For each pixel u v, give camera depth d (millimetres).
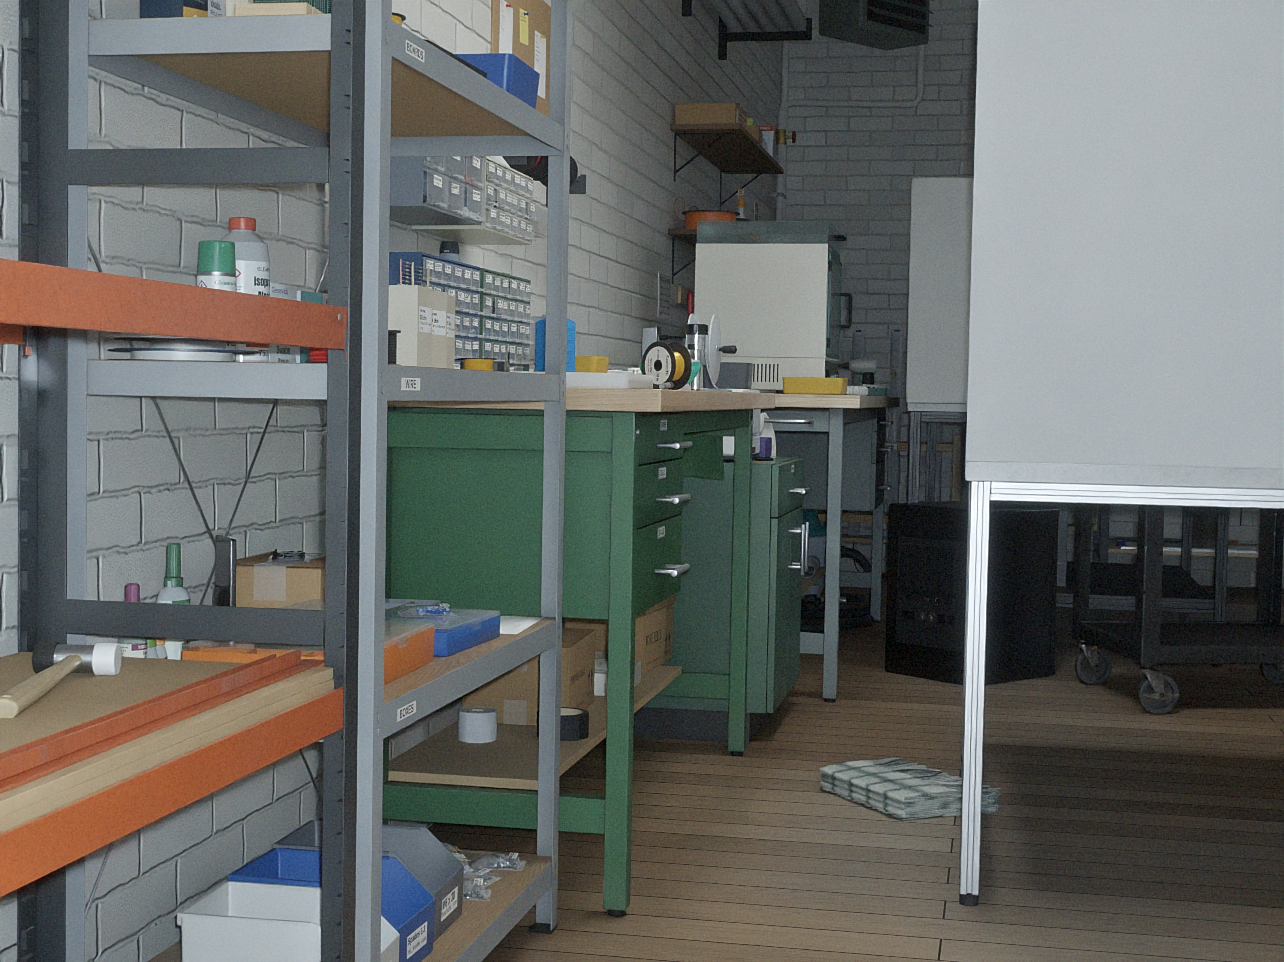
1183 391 3013
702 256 5366
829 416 5161
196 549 2541
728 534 4549
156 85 2332
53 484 2069
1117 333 3029
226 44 2060
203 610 2034
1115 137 3015
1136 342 3024
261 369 2069
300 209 2879
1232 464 3004
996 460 3075
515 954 2816
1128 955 2871
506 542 3079
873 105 8481
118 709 1687
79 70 2096
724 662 4566
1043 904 3153
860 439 6596
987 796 3839
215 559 2470
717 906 3102
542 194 4367
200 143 2517
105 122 2251
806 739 4633
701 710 4585
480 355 3394
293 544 2890
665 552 3298
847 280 9074
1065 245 3038
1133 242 3017
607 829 3021
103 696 1756
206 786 1635
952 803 3809
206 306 1606
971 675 3115
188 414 2504
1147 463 3029
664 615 4445
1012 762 4388
